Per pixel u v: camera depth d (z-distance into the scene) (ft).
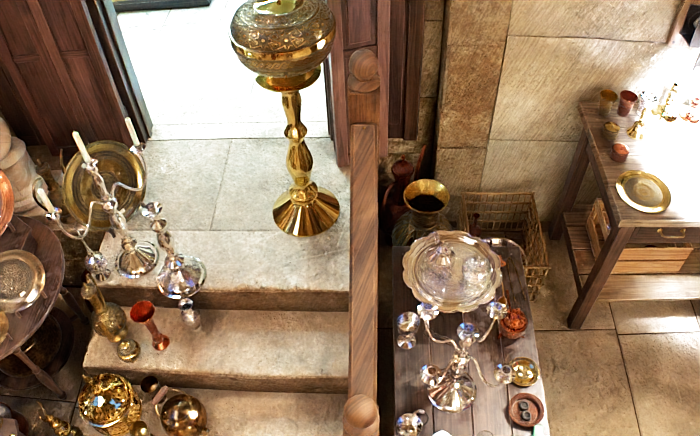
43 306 6.998
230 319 7.958
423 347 6.506
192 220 8.443
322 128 9.622
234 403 7.705
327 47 6.011
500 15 7.105
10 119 9.241
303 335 7.767
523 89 7.983
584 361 8.439
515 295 6.892
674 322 8.763
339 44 7.313
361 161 6.037
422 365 6.363
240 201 8.646
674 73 7.582
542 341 8.699
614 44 7.313
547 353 8.564
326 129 9.602
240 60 6.072
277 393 7.787
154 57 11.250
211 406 7.682
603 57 7.480
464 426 5.887
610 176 7.020
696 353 8.384
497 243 9.638
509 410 5.907
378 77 5.939
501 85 7.966
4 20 7.412
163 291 7.630
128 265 7.779
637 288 8.313
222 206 8.596
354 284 5.830
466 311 6.193
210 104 10.165
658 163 7.146
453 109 8.355
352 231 5.926
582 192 9.556
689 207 6.650
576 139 8.660
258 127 9.704
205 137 9.601
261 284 7.691
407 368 6.348
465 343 5.243
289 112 6.939
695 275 8.402
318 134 9.530
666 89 7.805
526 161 9.058
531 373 6.224
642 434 7.640
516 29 7.253
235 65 10.903
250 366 7.497
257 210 8.520
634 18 6.982
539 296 9.220
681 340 8.548
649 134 7.502
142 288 7.762
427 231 8.302
